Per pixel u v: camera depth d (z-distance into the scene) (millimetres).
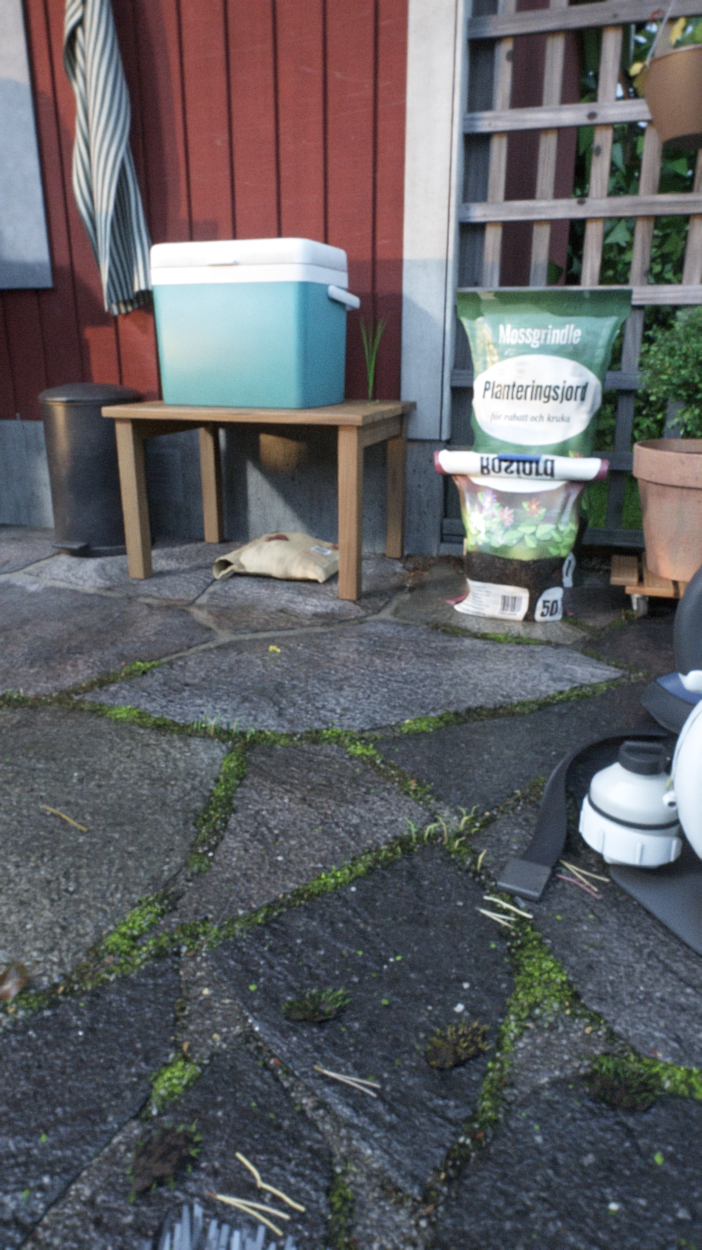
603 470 1637
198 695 1356
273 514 2406
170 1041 680
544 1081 649
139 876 891
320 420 1726
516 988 742
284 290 1772
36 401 2529
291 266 1749
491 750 1177
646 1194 560
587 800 914
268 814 1014
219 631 1674
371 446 2251
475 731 1234
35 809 1022
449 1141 598
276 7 1989
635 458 1728
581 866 912
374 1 1913
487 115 1946
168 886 878
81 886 875
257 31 2009
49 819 1000
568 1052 674
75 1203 554
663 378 1664
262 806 1032
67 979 744
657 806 851
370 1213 548
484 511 1696
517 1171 575
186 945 787
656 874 884
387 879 892
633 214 1910
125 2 2083
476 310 1859
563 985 741
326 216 2104
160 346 1927
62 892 865
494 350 1856
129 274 2274
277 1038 684
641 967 765
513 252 3115
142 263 2213
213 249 1802
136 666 1466
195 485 2455
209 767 1125
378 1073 652
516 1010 711
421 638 1628
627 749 879
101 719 1270
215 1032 691
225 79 2066
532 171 3407
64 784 1080
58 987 736
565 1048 678
